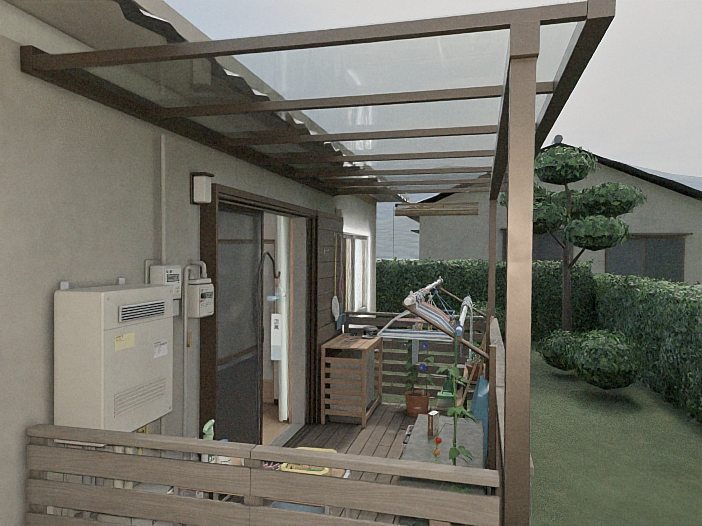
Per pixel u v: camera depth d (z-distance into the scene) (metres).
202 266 3.190
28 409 2.105
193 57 1.900
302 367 5.372
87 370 2.152
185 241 3.175
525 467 1.646
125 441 1.970
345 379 5.327
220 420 3.779
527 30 1.592
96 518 2.487
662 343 6.575
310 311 5.362
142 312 2.358
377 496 1.738
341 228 6.213
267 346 6.127
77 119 2.331
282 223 5.400
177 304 2.950
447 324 3.154
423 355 6.076
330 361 5.362
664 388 6.412
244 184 3.949
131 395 2.312
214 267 3.310
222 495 3.729
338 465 1.767
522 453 1.647
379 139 3.215
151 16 1.813
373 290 8.752
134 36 2.277
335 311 5.824
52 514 2.072
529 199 1.625
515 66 1.628
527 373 1.638
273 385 6.119
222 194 3.403
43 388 2.172
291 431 5.172
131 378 2.310
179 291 2.938
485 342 4.788
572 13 1.563
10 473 2.034
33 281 2.115
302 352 5.369
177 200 3.087
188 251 3.209
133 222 2.704
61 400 2.186
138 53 1.925
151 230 2.850
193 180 3.224
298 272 5.361
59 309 2.180
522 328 1.639
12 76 2.017
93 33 2.255
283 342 5.422
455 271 11.094
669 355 6.230
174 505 1.927
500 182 4.397
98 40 2.327
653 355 6.979
